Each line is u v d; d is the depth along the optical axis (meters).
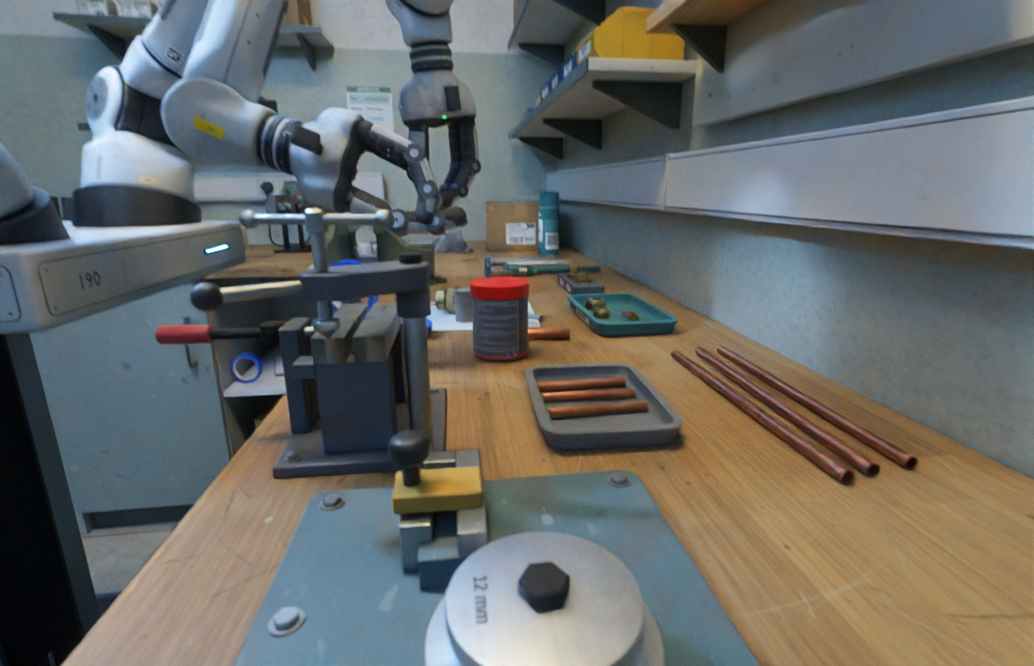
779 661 0.241
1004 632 0.258
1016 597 0.279
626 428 0.431
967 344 0.443
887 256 0.520
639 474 0.399
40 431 0.861
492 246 1.798
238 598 0.278
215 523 0.341
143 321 1.542
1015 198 0.365
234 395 1.661
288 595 0.264
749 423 0.485
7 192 0.530
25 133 1.878
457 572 0.227
